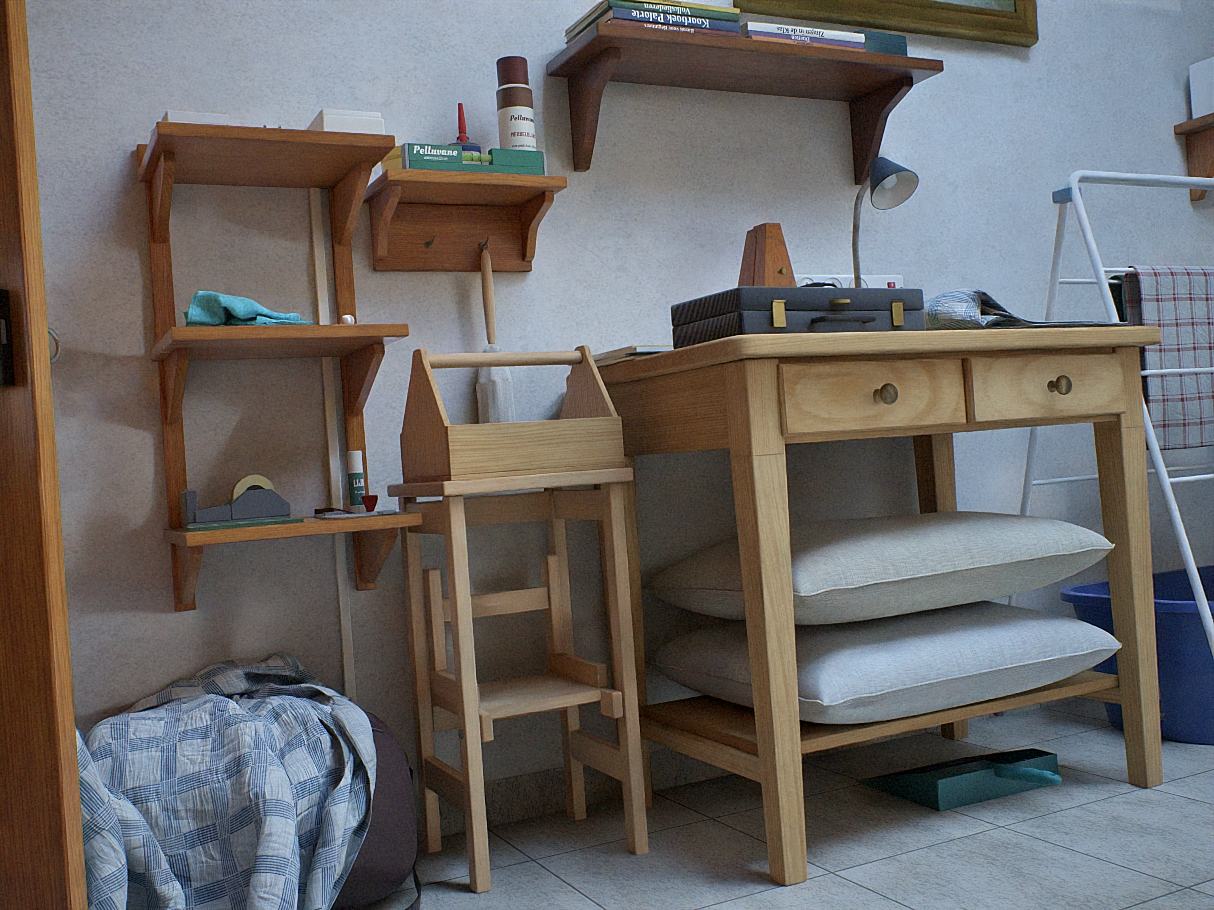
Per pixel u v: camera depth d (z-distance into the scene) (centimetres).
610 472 170.1
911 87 216.1
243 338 153.1
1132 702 186.5
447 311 191.8
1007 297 245.8
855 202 207.0
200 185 175.5
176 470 171.1
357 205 174.7
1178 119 271.2
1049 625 180.6
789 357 158.0
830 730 167.3
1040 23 253.0
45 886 88.8
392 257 186.4
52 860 88.5
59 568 89.7
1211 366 216.1
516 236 195.9
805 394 157.0
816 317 159.0
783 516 156.1
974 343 167.7
